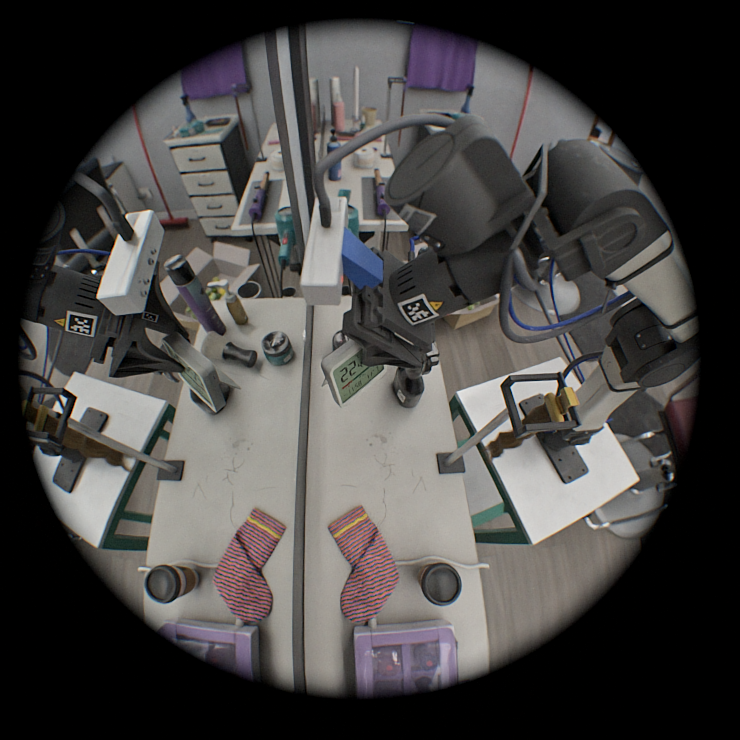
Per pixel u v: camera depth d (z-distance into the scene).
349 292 0.931
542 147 0.179
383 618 0.475
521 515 0.541
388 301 0.247
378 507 0.576
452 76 1.644
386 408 0.687
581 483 0.569
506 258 0.176
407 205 0.161
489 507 1.057
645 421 1.548
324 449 0.635
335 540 0.542
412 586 0.503
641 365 0.291
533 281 0.193
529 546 1.245
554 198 0.172
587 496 0.555
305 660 0.434
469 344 1.829
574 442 0.518
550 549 1.233
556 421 0.354
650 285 0.201
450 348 1.812
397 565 0.522
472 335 1.866
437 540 0.545
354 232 0.982
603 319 1.954
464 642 0.449
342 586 0.502
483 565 0.516
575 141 0.165
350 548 0.526
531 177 0.196
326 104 1.846
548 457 0.600
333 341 0.714
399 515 0.569
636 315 0.305
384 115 1.925
